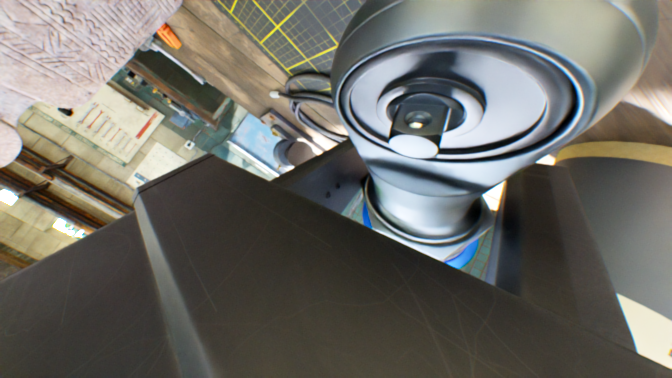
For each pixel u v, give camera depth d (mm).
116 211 2041
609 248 107
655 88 96
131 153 2215
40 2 161
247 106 609
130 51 223
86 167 2151
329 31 177
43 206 1868
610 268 104
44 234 2052
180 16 340
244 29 253
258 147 1908
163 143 2325
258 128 1913
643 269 99
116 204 2083
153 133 2304
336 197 76
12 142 183
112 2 194
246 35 263
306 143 474
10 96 172
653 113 104
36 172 1858
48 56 177
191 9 298
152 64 2319
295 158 467
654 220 104
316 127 391
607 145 126
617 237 107
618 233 107
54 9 167
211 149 2422
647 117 107
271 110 478
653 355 90
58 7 169
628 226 107
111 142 2174
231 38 302
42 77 180
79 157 2137
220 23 283
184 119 1655
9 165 2006
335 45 187
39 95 183
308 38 200
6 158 185
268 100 445
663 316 93
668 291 95
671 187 106
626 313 96
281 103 413
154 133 2306
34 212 2037
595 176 123
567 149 143
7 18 152
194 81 2422
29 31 162
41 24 166
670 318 92
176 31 413
